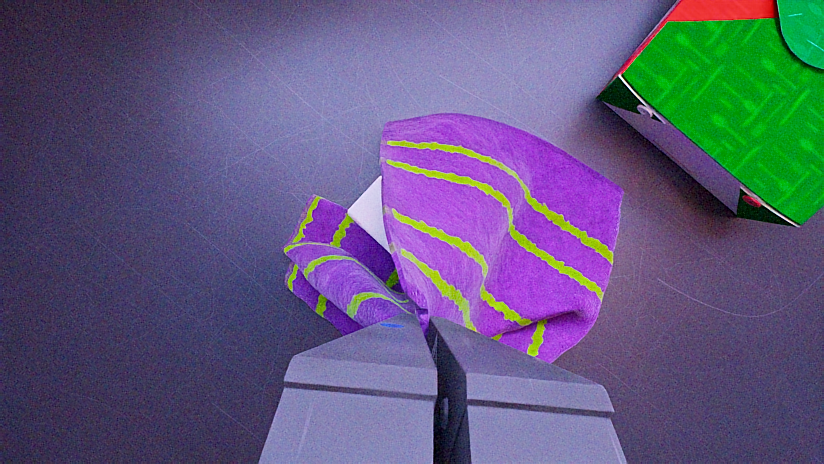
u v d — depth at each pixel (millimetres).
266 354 290
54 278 288
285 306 290
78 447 290
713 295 292
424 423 66
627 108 265
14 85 286
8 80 286
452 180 229
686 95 237
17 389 289
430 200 210
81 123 287
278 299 290
